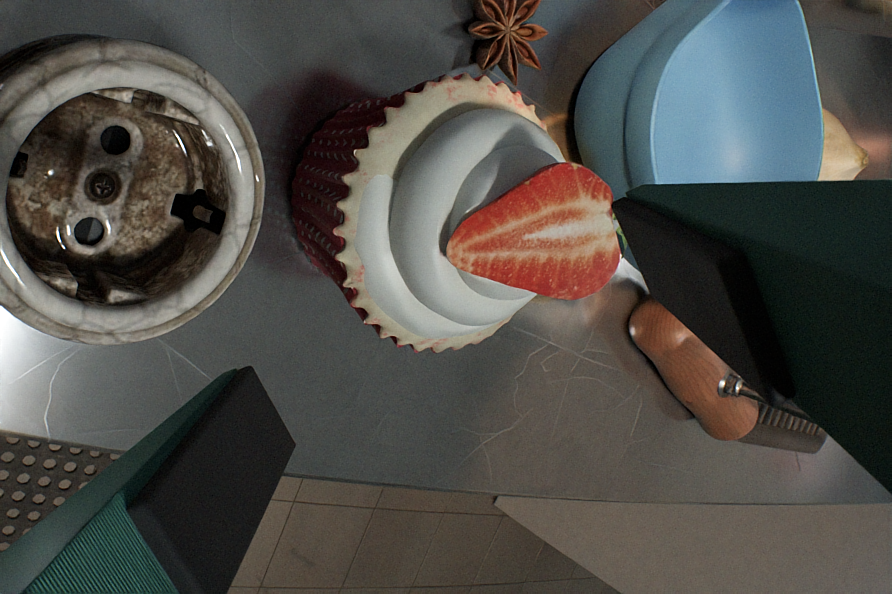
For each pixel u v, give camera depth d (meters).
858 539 1.017
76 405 0.173
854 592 0.980
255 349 0.196
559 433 0.271
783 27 0.233
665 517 1.299
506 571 1.721
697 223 0.052
